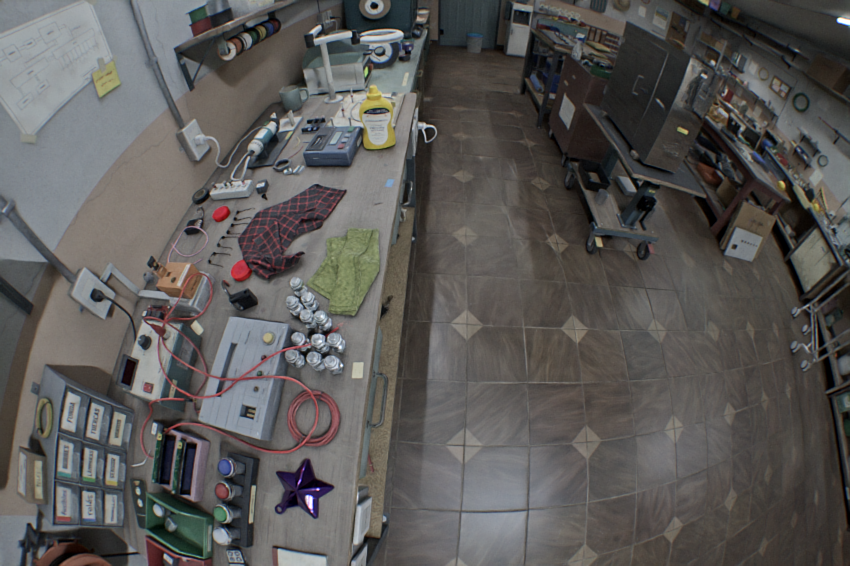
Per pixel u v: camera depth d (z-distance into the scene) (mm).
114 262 490
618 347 1361
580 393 1254
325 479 400
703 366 1254
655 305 1479
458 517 1007
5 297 167
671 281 1564
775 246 1796
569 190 1980
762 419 980
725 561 544
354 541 362
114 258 489
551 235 1749
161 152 586
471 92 2852
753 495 722
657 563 726
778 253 1742
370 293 571
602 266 1627
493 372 1329
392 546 945
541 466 1098
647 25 2718
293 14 1021
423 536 968
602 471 1054
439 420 1225
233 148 891
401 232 1451
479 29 3692
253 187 752
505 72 3288
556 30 2139
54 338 302
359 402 466
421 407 1256
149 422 423
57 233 302
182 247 653
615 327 1420
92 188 384
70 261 350
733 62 1803
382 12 1430
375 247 612
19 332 201
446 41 3949
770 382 1095
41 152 204
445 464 1127
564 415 1207
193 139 665
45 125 189
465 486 1075
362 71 1054
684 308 1459
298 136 890
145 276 569
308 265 608
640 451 1076
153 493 316
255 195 738
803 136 1088
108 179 428
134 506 315
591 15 2988
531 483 1063
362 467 534
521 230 1769
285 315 549
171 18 402
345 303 547
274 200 721
